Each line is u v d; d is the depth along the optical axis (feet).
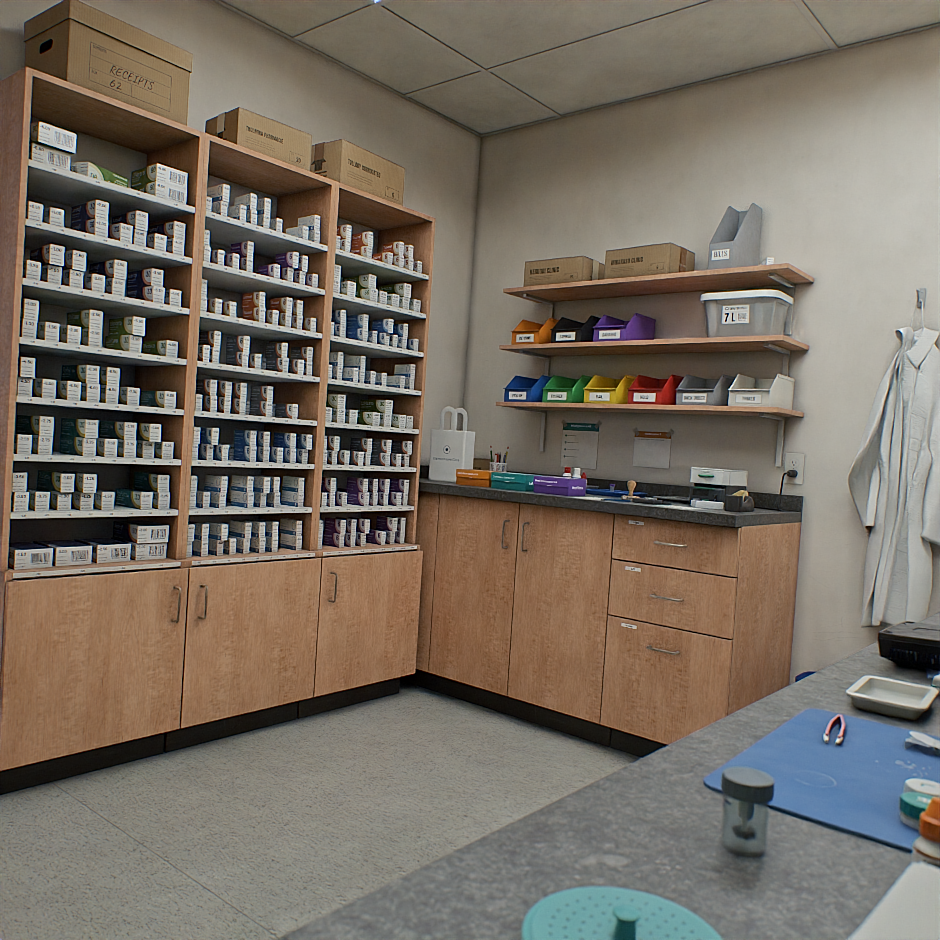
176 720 8.777
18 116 7.481
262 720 9.962
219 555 9.321
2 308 7.615
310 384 10.253
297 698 9.989
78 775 8.298
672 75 11.101
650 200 11.713
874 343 9.805
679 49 10.389
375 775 8.779
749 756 2.442
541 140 12.934
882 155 9.793
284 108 10.776
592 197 12.321
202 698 8.998
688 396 10.372
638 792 2.151
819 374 10.196
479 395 13.617
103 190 8.112
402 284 11.250
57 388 8.027
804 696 3.162
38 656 7.657
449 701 11.489
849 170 10.025
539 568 10.464
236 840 7.186
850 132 10.027
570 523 10.185
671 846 1.862
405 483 11.497
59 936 5.688
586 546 10.033
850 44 10.000
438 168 13.011
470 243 13.699
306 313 10.331
